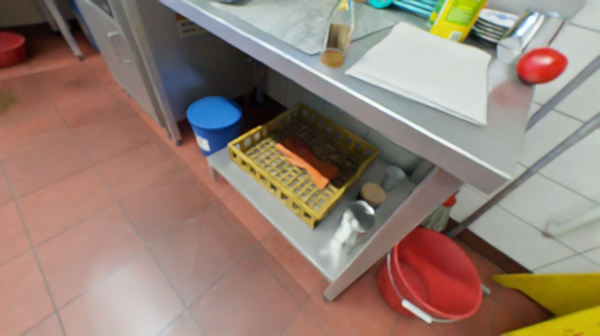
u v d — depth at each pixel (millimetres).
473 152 259
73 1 1758
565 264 873
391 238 448
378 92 325
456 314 713
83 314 773
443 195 328
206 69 1243
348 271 637
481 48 523
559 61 364
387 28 537
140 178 1155
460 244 1130
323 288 919
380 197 910
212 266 922
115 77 1436
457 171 272
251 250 985
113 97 1554
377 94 320
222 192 1160
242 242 1002
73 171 1134
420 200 359
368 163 1022
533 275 846
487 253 1071
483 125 298
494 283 1019
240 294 869
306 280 931
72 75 1662
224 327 796
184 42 1078
